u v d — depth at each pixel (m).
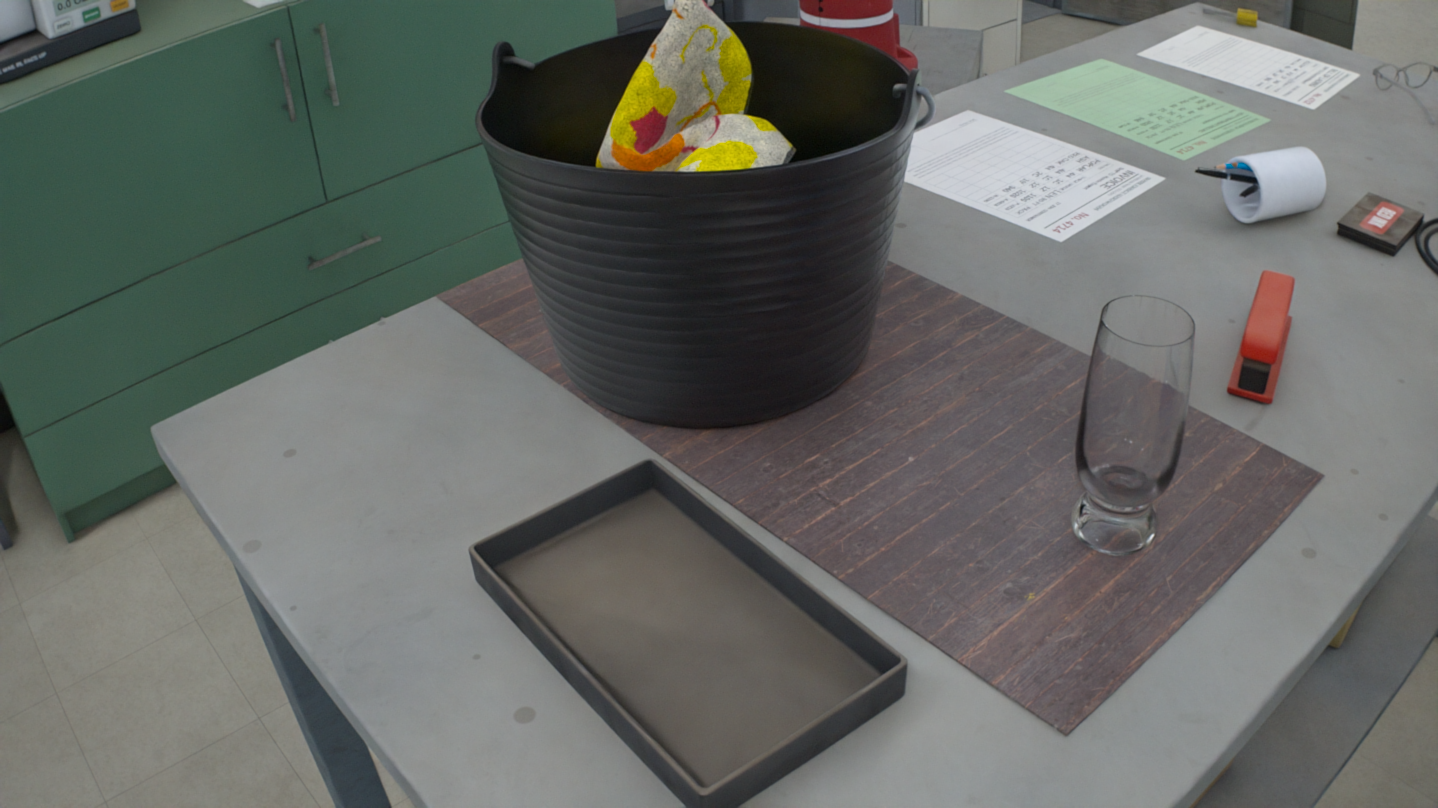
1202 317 1.025
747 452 0.902
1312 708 1.500
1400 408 0.896
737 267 0.816
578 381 0.956
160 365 2.251
